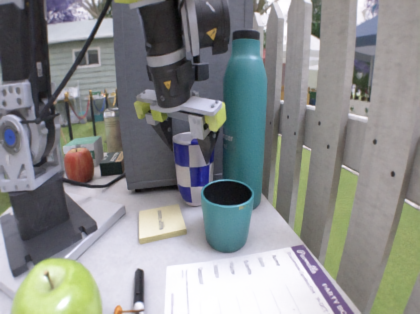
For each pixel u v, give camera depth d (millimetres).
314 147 382
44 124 250
